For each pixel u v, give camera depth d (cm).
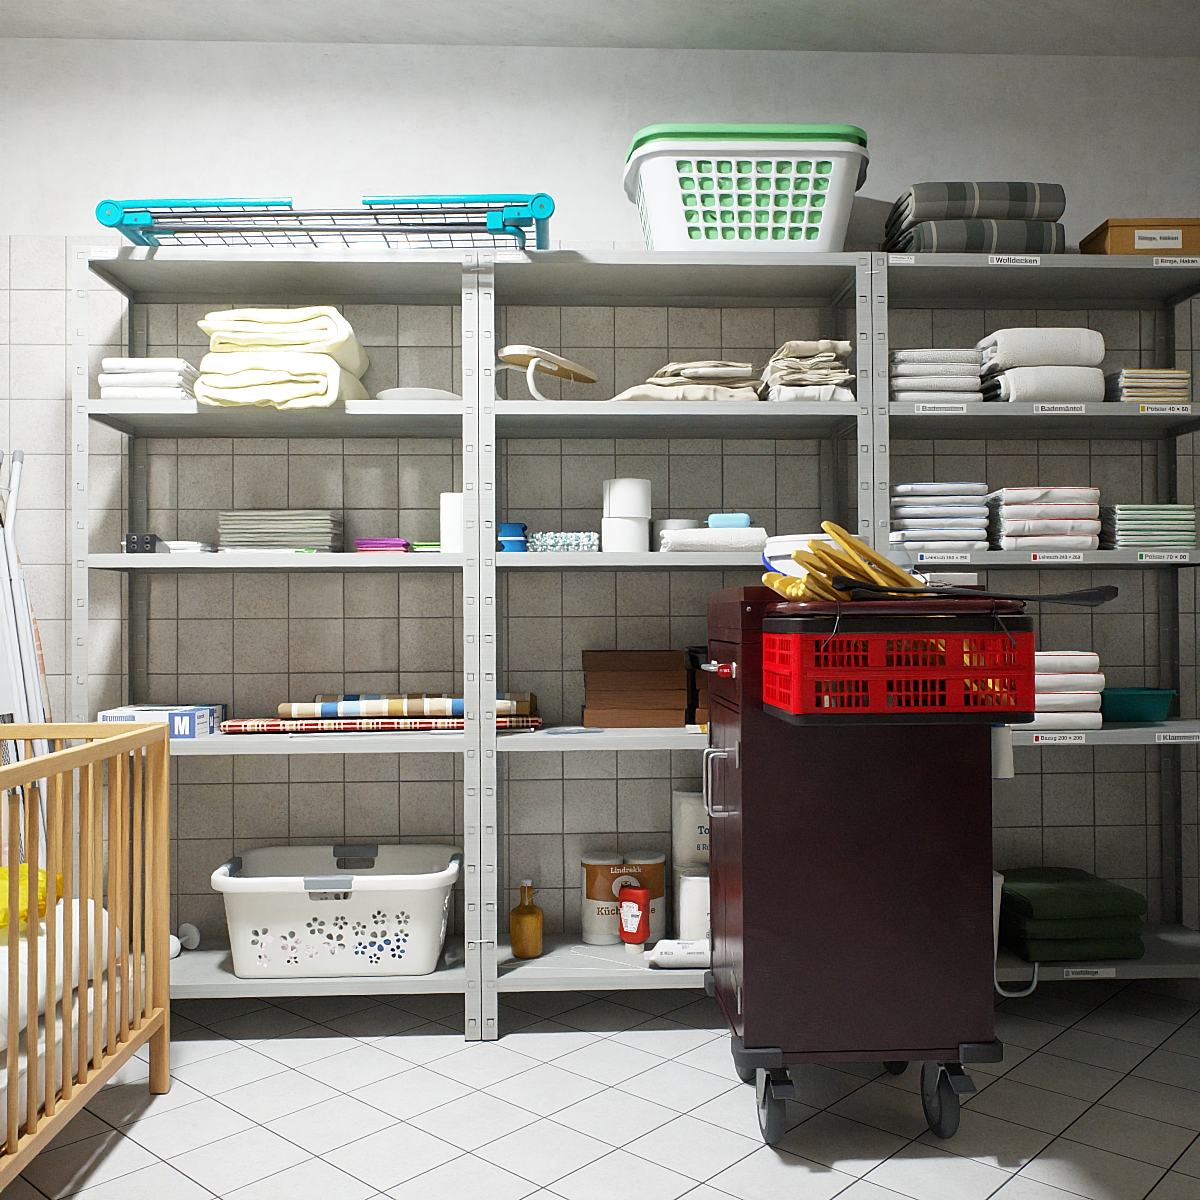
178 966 286.5
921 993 212.7
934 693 184.3
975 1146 219.0
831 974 212.0
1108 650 325.3
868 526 281.1
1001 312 325.3
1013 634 185.0
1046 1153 216.0
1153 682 325.7
